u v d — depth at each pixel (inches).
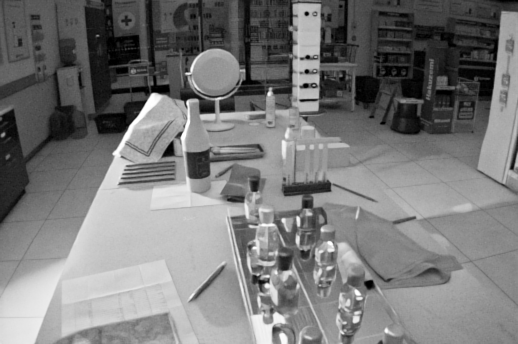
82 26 208.77
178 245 35.25
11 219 111.00
